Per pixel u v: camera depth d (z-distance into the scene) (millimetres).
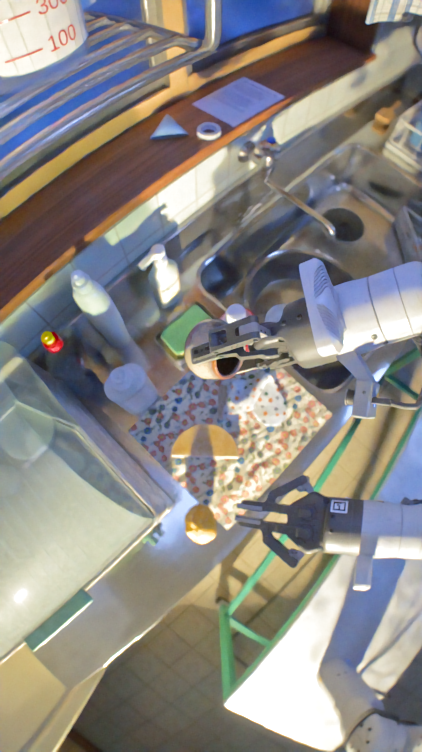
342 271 952
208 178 747
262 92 694
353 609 676
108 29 228
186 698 1183
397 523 369
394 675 609
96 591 640
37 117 194
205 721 1139
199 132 635
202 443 707
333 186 1171
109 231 635
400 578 692
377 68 899
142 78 197
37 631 416
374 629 655
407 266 293
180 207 752
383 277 304
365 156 1046
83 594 438
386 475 793
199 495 703
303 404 758
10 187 570
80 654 592
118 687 1199
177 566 658
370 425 1563
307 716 587
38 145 181
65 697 680
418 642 633
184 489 708
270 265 987
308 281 304
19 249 565
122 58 206
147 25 226
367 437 1546
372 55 781
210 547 670
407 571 697
